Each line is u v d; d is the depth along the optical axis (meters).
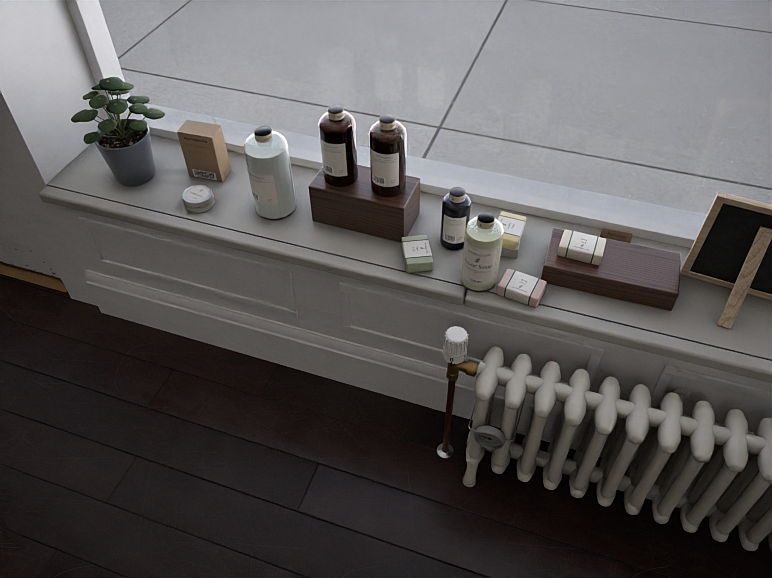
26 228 1.902
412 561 1.453
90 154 1.715
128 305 1.873
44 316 1.948
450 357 1.323
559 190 1.555
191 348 1.860
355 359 1.679
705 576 1.423
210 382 1.781
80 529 1.513
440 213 1.539
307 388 1.764
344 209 1.463
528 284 1.346
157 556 1.469
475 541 1.481
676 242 1.455
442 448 1.619
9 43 1.443
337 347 1.676
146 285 1.802
